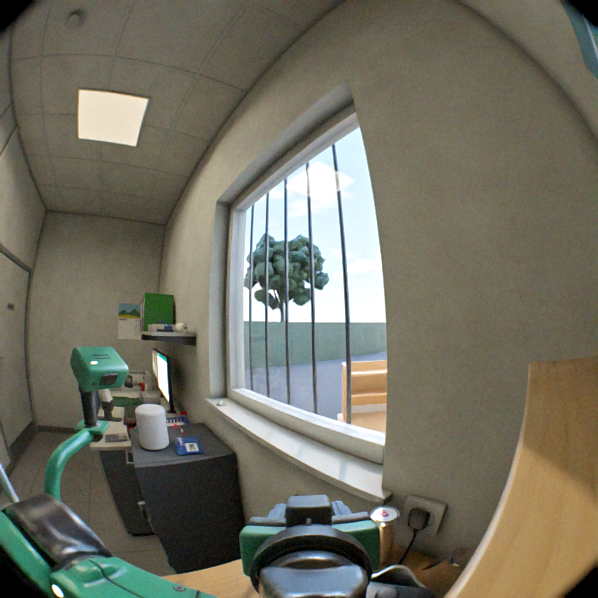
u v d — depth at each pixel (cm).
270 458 72.3
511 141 25.5
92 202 220.6
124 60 71.9
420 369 38.9
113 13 34.0
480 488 25.3
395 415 41.4
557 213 21.4
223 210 135.4
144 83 96.5
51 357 196.6
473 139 31.1
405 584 12.1
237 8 59.4
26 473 78.0
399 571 14.0
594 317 16.8
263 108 100.1
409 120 41.4
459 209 34.7
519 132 23.9
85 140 125.9
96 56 58.1
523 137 23.6
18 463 81.6
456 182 34.8
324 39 66.2
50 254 207.1
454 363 34.3
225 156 133.4
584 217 17.6
